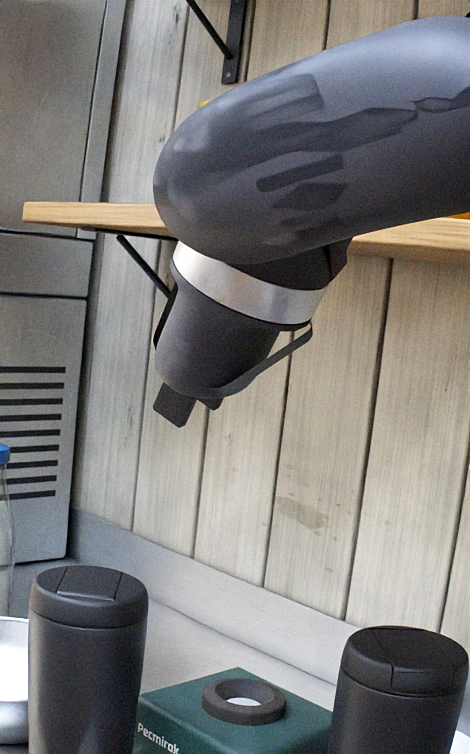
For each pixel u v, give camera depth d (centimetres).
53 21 107.1
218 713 62.5
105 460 118.4
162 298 110.6
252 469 100.7
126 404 115.3
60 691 56.8
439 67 32.7
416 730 51.1
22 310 111.6
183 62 108.2
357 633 55.9
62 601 56.3
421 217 36.2
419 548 85.8
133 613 57.8
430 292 84.9
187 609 106.9
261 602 98.7
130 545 114.1
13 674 80.4
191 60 107.2
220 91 103.7
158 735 63.1
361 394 90.4
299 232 37.3
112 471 117.4
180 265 45.9
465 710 80.8
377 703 51.4
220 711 62.4
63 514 120.8
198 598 105.6
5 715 67.3
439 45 33.0
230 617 102.0
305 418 95.4
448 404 83.6
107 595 57.7
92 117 113.9
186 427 107.8
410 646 54.0
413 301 86.2
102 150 115.8
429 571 85.0
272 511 99.1
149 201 112.3
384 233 63.7
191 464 107.2
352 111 34.3
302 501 95.7
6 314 110.1
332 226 36.7
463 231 59.3
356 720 52.3
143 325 113.0
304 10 94.9
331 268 45.2
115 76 117.6
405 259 86.8
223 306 44.8
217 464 104.4
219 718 62.5
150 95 112.3
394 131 33.7
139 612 58.3
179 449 108.6
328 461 93.3
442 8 83.0
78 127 112.7
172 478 109.5
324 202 36.1
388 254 79.2
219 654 96.8
